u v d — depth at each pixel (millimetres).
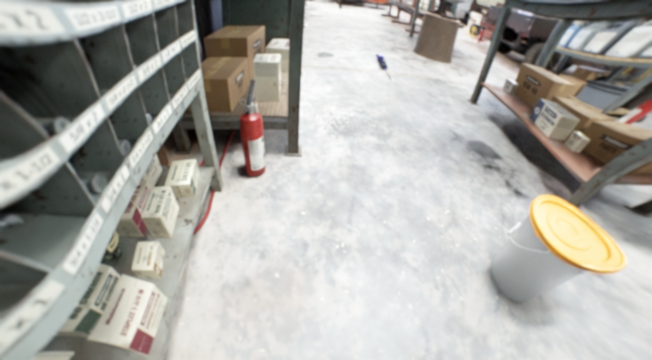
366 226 926
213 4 1880
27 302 201
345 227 917
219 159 1135
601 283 755
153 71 435
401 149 1298
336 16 4288
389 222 946
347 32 3252
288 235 873
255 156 990
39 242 271
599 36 2077
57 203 289
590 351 594
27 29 198
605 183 858
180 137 1093
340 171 1136
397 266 811
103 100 299
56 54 245
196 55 654
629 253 871
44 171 211
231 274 746
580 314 667
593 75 2617
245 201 968
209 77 1014
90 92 284
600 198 1144
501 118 1751
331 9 5029
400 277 782
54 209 298
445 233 921
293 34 834
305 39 2781
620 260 510
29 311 203
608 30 2027
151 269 538
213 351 567
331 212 963
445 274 792
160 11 470
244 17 1634
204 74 1039
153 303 472
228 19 1590
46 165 213
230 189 1007
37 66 254
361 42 2882
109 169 383
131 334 389
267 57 1112
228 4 1523
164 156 1041
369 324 665
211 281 720
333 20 3917
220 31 1318
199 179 846
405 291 746
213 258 779
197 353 554
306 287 740
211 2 1844
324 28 3339
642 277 792
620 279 775
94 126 285
